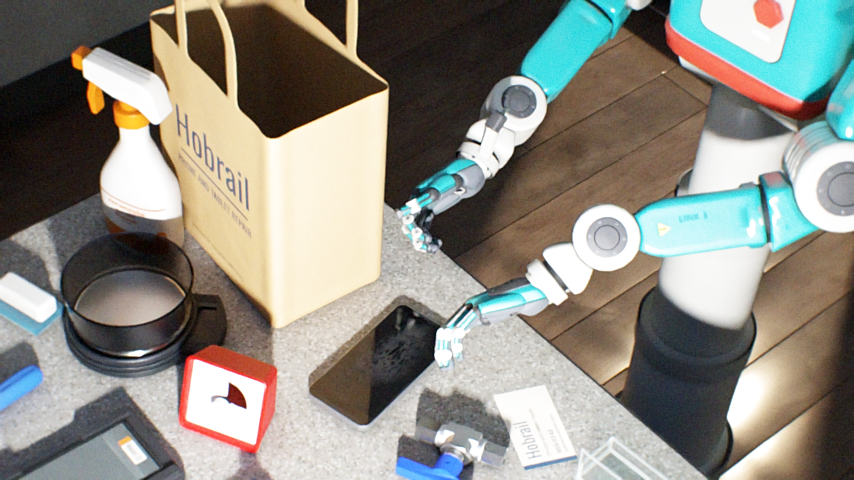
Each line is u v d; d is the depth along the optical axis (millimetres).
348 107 1390
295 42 1529
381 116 1425
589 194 3011
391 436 1451
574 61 1587
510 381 1503
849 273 2897
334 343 1525
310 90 1545
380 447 1442
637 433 1467
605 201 2999
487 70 3253
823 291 2862
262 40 1579
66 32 3024
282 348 1518
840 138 1336
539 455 1443
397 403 1478
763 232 1359
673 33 1520
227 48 1347
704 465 1942
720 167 1605
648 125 3157
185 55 1431
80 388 1473
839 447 2617
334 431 1452
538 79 1575
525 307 1382
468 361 1517
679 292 1736
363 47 3287
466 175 1543
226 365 1409
